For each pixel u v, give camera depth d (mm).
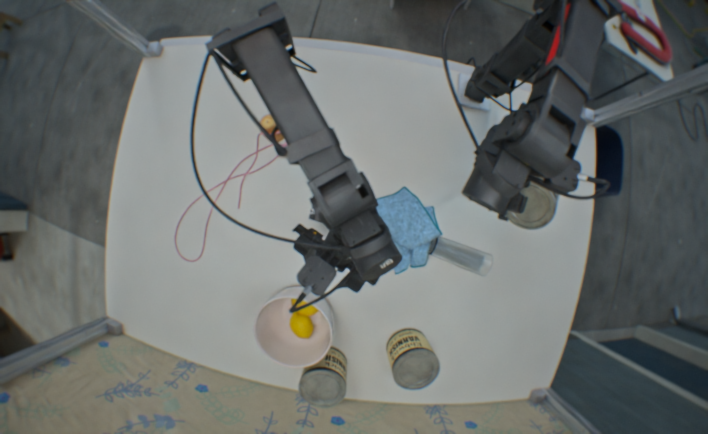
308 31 1598
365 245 330
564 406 512
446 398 636
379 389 640
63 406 284
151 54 663
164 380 526
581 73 215
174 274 656
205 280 655
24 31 1682
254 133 666
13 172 1606
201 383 567
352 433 503
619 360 975
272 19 254
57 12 1670
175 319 652
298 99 287
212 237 659
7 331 1491
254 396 577
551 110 233
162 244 659
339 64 670
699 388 559
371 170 660
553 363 634
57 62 1637
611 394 687
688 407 415
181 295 654
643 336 1380
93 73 1618
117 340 601
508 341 640
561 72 218
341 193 314
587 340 1314
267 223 658
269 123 590
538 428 482
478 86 546
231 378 627
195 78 675
